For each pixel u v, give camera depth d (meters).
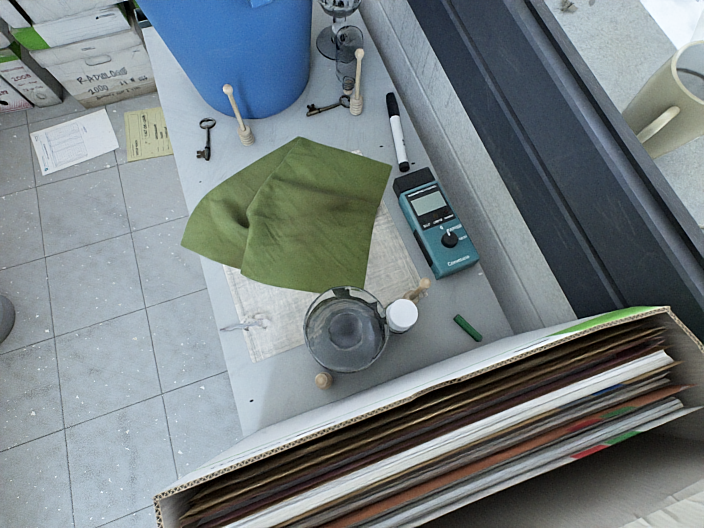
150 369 1.214
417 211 0.502
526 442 0.236
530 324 0.496
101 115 1.506
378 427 0.243
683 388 0.234
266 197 0.511
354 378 0.462
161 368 1.215
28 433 1.151
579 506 0.227
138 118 1.501
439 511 0.216
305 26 0.479
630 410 0.241
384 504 0.218
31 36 1.214
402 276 0.503
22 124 1.488
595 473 0.258
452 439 0.219
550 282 0.427
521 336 0.376
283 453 0.250
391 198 0.539
